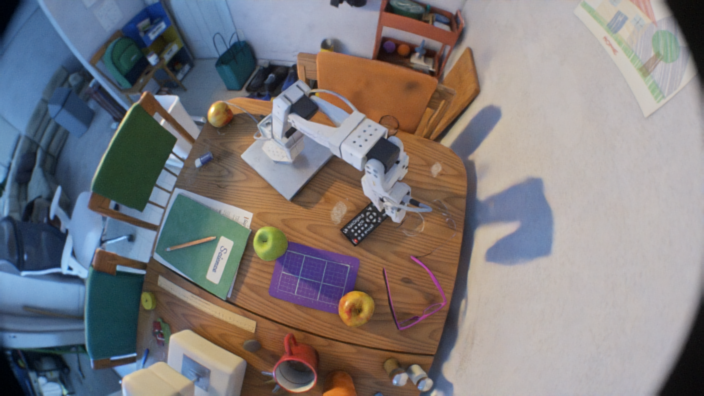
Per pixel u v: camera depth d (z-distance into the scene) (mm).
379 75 448
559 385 98
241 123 568
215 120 513
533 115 325
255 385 351
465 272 478
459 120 761
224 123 535
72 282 767
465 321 394
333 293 435
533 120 325
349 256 462
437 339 403
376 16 1045
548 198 263
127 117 387
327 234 478
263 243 412
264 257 397
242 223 478
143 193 509
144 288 402
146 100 435
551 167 265
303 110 281
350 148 238
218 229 462
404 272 455
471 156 612
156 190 1262
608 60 102
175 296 407
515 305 268
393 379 308
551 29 223
